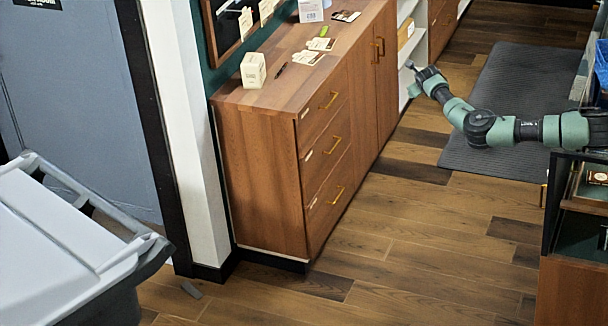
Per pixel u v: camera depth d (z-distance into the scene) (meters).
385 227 4.135
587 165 3.232
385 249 4.001
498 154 4.549
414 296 3.727
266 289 3.845
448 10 5.342
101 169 3.957
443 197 4.291
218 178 3.707
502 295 3.686
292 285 3.852
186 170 3.592
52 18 3.534
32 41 3.660
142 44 3.269
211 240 3.774
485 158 4.529
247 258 4.003
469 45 5.611
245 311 3.740
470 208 4.200
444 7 5.238
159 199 3.730
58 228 2.589
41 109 3.900
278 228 3.774
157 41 3.262
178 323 3.714
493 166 4.461
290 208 3.674
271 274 3.925
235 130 3.556
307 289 3.822
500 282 3.753
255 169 3.632
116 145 3.821
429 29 5.032
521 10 5.976
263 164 3.597
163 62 3.308
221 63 3.504
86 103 3.751
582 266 3.136
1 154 4.147
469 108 2.538
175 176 3.635
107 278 2.378
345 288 3.806
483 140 2.482
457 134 4.741
